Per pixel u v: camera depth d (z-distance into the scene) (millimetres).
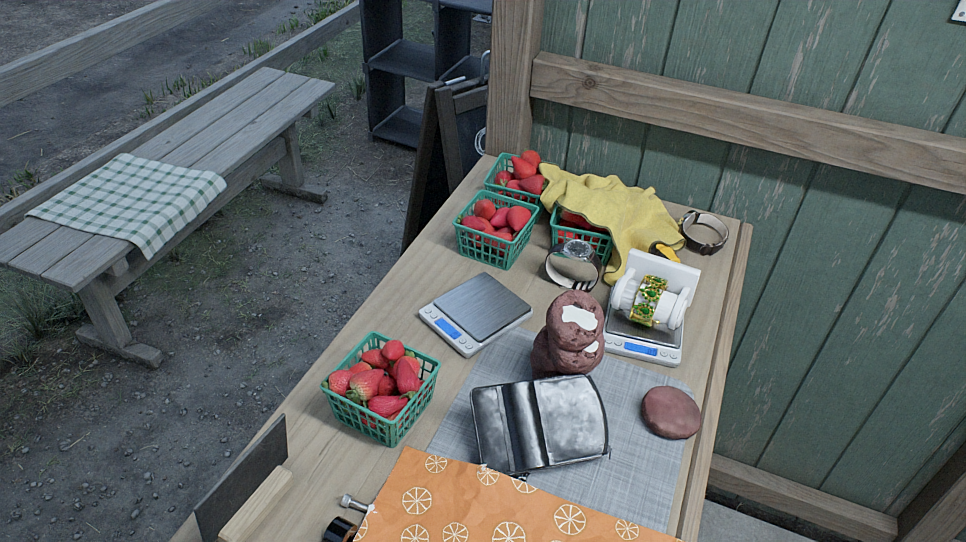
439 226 1090
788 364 1378
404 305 948
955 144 982
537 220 1106
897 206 1104
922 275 1152
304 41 2942
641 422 812
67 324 2097
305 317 2163
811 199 1149
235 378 1964
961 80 959
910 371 1277
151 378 1953
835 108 1046
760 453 1571
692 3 1035
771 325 1337
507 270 1015
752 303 1323
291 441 772
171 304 2182
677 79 1109
